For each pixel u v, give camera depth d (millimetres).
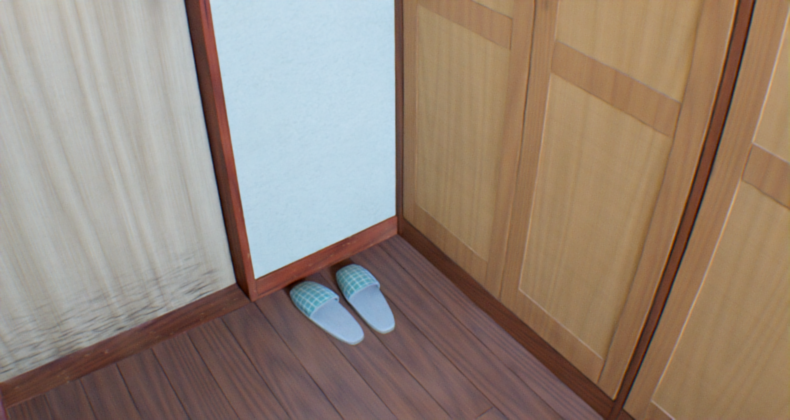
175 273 1768
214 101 1492
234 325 1781
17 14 1246
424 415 1508
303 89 1620
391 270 1918
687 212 1065
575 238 1354
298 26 1529
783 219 897
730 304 1034
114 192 1556
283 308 1824
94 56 1377
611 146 1185
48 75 1340
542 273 1490
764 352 988
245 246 1740
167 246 1713
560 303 1464
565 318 1464
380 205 1963
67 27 1316
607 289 1311
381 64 1714
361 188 1886
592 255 1322
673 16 972
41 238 1502
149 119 1518
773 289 944
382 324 1731
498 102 1433
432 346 1679
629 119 1125
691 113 997
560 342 1501
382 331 1725
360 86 1711
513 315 1643
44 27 1289
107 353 1712
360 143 1804
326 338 1727
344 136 1761
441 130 1660
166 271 1749
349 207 1897
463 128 1577
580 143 1255
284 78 1576
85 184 1504
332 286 1882
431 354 1658
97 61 1386
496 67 1399
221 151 1579
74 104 1402
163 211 1656
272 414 1538
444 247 1828
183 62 1498
